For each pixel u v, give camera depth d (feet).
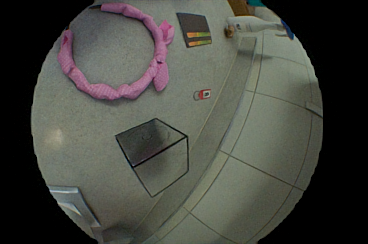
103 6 0.167
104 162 0.455
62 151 0.282
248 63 0.913
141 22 0.344
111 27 0.274
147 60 0.452
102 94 0.330
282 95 0.649
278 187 0.436
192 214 0.720
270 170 0.540
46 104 0.192
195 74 0.698
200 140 0.939
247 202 0.534
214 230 0.537
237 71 0.968
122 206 0.614
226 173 0.744
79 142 0.344
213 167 0.830
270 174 0.527
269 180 0.511
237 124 0.852
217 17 0.640
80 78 0.254
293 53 0.578
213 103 0.982
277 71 0.724
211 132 0.906
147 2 0.294
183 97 0.694
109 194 0.512
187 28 0.495
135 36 0.363
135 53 0.400
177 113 0.704
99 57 0.305
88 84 0.292
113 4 0.184
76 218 0.224
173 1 0.365
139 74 0.454
